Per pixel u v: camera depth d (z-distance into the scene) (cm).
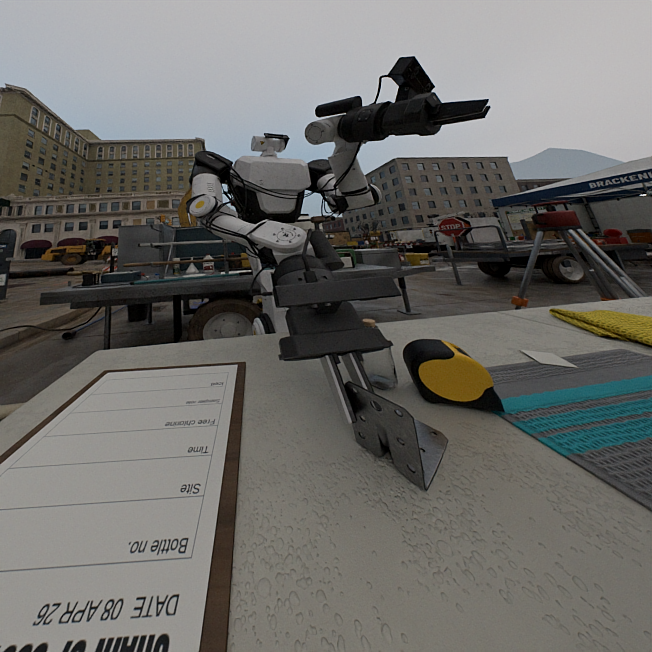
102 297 129.1
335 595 10.8
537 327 39.9
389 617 10.1
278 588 11.1
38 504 15.2
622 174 385.9
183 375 30.2
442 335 38.8
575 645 9.1
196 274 178.5
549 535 12.5
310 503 14.7
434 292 279.3
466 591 10.7
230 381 28.2
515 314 46.9
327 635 9.7
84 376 32.0
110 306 151.7
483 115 30.5
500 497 14.4
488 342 35.3
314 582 11.2
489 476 15.7
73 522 14.1
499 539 12.4
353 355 21.4
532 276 346.0
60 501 15.3
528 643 9.2
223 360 34.3
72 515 14.5
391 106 35.4
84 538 13.2
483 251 312.2
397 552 12.1
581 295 231.3
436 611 10.2
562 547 12.0
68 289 133.7
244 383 28.2
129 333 194.2
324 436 19.7
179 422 21.9
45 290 498.8
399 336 39.4
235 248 235.1
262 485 16.0
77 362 145.7
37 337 211.1
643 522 12.8
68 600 10.9
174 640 9.6
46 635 9.9
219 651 9.3
